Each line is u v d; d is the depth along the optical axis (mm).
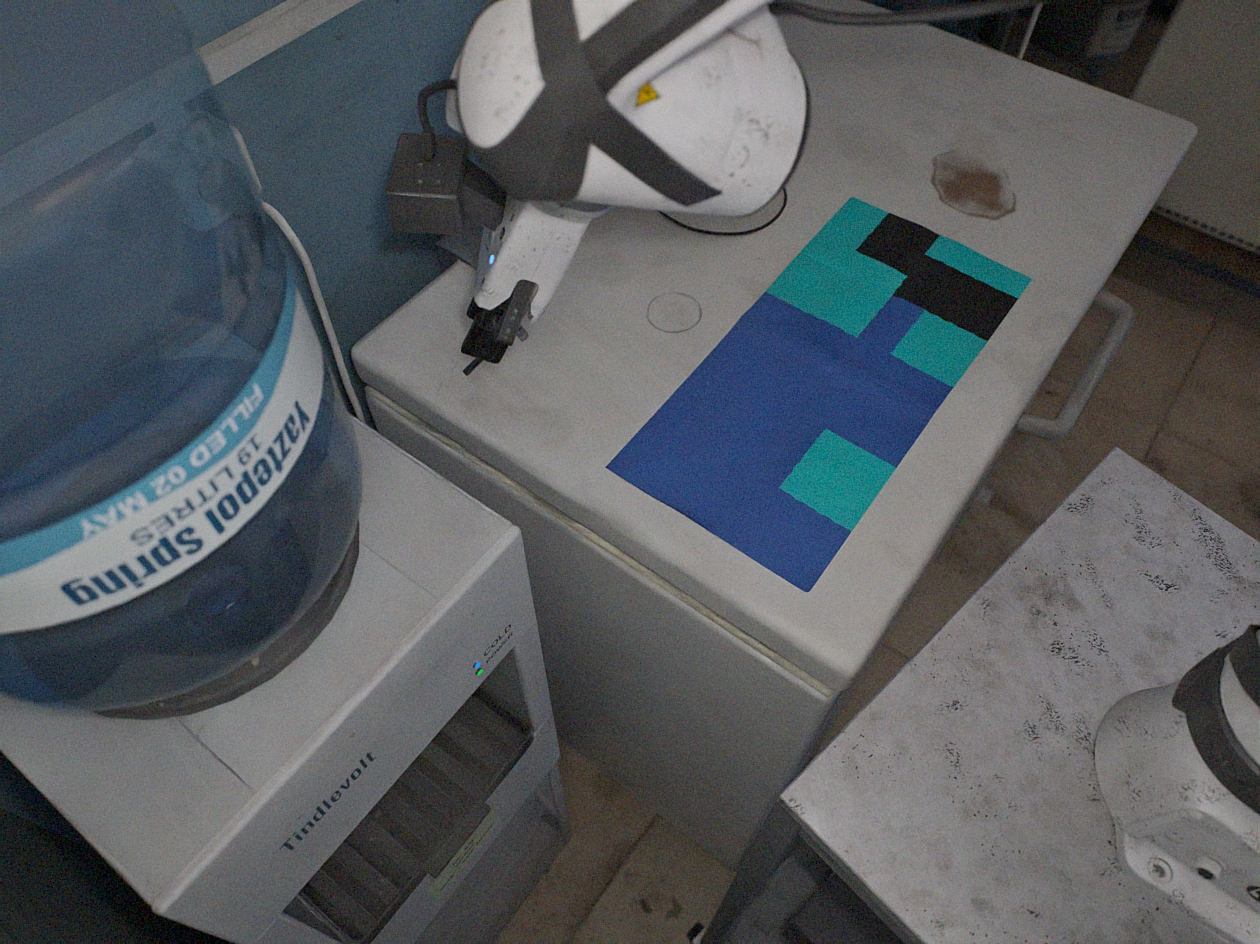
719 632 826
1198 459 1908
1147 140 1125
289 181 876
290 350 455
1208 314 2149
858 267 985
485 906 1186
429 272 1123
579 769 1526
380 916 827
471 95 412
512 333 634
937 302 958
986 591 748
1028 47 2495
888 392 884
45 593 402
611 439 853
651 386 890
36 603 405
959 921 608
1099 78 2658
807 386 891
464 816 877
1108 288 2194
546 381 892
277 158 851
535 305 630
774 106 445
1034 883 622
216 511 432
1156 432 1953
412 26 904
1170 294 2185
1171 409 1984
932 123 1138
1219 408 1987
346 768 615
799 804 650
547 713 953
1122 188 1071
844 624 749
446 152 604
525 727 934
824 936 1099
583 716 1320
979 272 986
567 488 825
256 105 804
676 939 1383
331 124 883
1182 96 1833
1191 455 1914
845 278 977
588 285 968
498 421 863
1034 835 640
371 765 646
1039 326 943
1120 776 642
